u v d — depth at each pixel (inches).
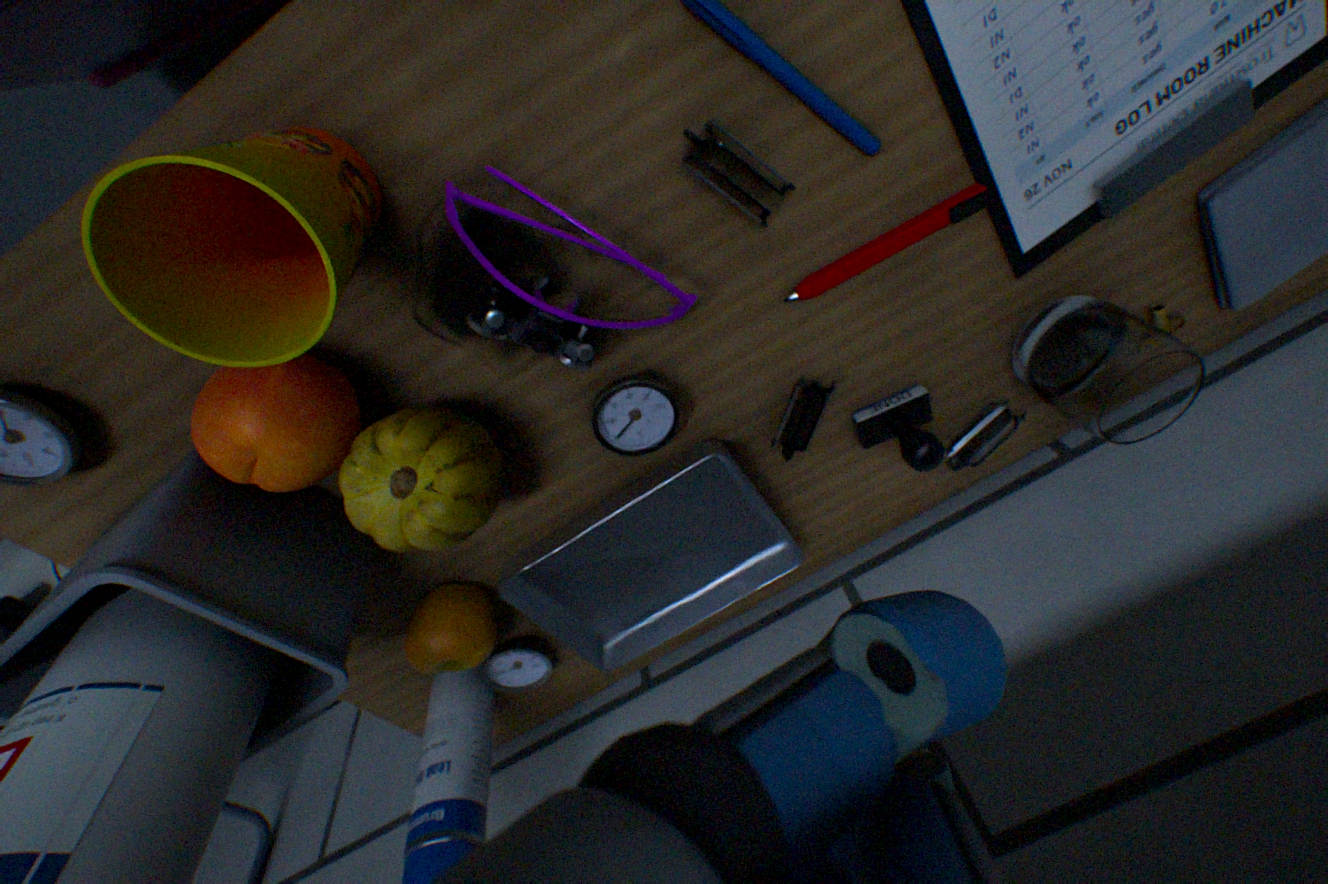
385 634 20.62
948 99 14.08
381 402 15.84
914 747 2.45
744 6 12.42
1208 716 14.51
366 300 14.32
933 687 2.58
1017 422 19.15
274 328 10.55
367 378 15.40
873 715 2.32
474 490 14.09
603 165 13.62
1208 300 19.06
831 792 2.05
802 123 13.90
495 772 24.92
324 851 27.11
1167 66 14.56
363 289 14.17
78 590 11.28
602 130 13.22
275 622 13.32
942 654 2.70
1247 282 17.94
